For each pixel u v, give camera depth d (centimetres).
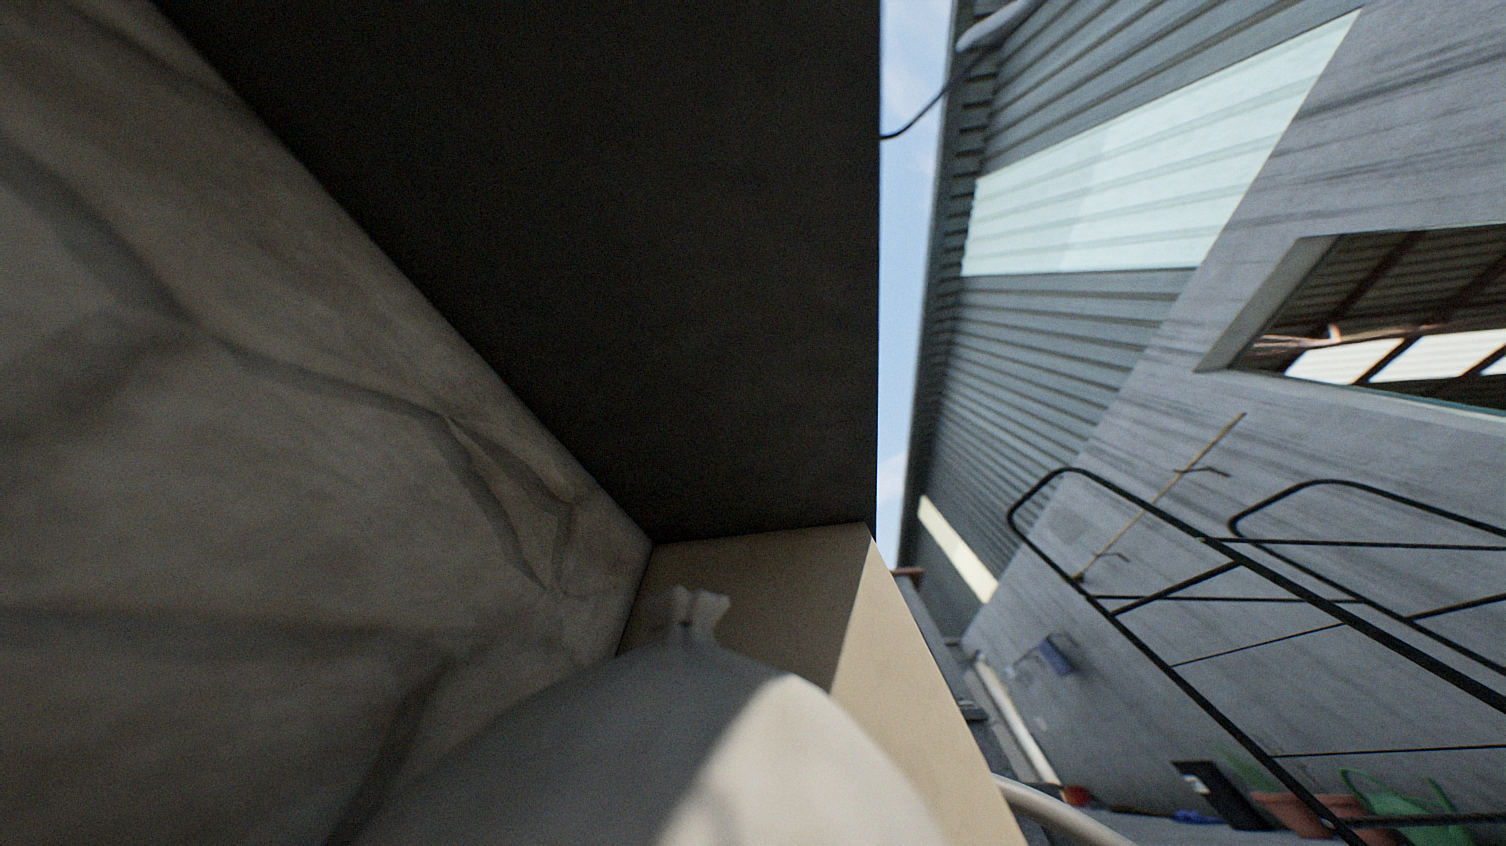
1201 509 201.4
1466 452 118.3
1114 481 251.9
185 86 24.8
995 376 372.5
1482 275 440.2
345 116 28.2
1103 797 355.2
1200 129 170.2
